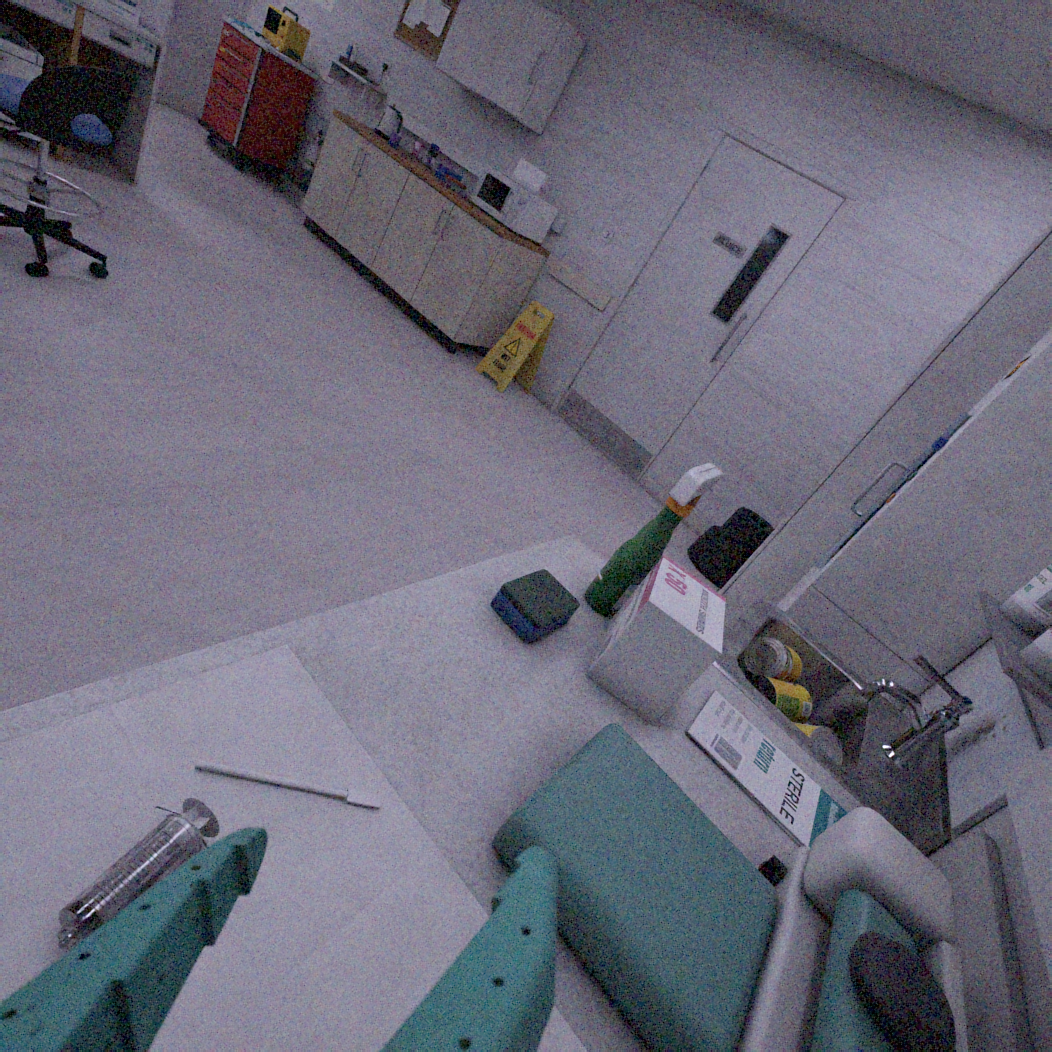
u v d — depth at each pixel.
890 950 0.388
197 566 1.697
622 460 4.299
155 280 2.920
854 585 1.309
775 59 3.468
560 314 4.413
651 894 0.429
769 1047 0.385
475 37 4.175
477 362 4.544
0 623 1.304
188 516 1.827
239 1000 0.311
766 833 0.623
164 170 4.315
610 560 0.779
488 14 4.099
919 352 3.258
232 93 5.202
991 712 0.917
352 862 0.392
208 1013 0.301
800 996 0.427
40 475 1.664
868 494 2.146
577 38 3.980
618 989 0.398
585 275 4.269
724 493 3.919
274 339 3.082
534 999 0.090
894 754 0.952
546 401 4.549
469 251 4.101
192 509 1.858
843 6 2.918
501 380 4.271
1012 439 1.134
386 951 0.362
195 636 1.521
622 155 4.021
